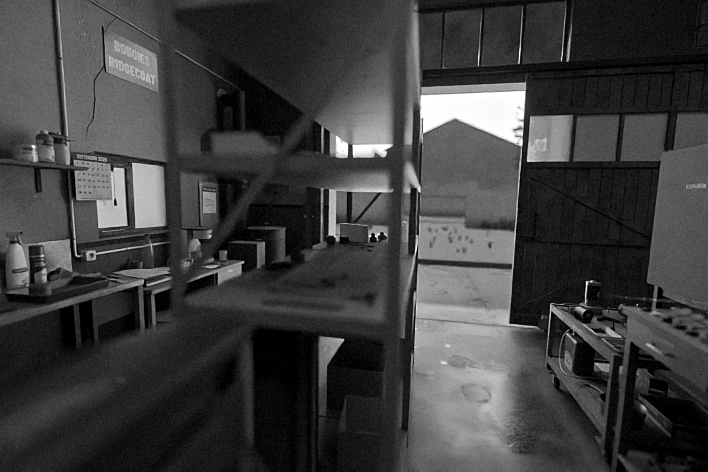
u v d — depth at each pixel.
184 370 0.509
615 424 1.734
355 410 1.771
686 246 2.050
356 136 2.351
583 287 3.460
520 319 3.597
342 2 0.750
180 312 0.869
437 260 7.051
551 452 1.818
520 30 3.507
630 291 3.375
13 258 1.723
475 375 2.607
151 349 0.565
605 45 3.277
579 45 3.321
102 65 2.280
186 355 0.543
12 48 1.788
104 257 2.352
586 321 2.113
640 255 3.310
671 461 1.498
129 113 2.501
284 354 0.989
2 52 1.747
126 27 2.447
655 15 3.170
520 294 3.594
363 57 1.039
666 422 1.685
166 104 0.815
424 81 3.653
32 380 0.480
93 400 0.420
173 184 0.834
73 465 0.343
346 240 2.037
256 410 1.011
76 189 2.096
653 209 3.261
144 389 0.451
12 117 1.800
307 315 0.800
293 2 0.754
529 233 3.513
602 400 1.867
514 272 3.561
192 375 0.519
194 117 3.195
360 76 1.200
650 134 3.212
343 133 2.253
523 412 2.160
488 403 2.249
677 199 2.140
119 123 2.424
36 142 1.819
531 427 2.017
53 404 0.410
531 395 2.352
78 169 1.965
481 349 3.068
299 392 1.036
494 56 3.582
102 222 2.455
